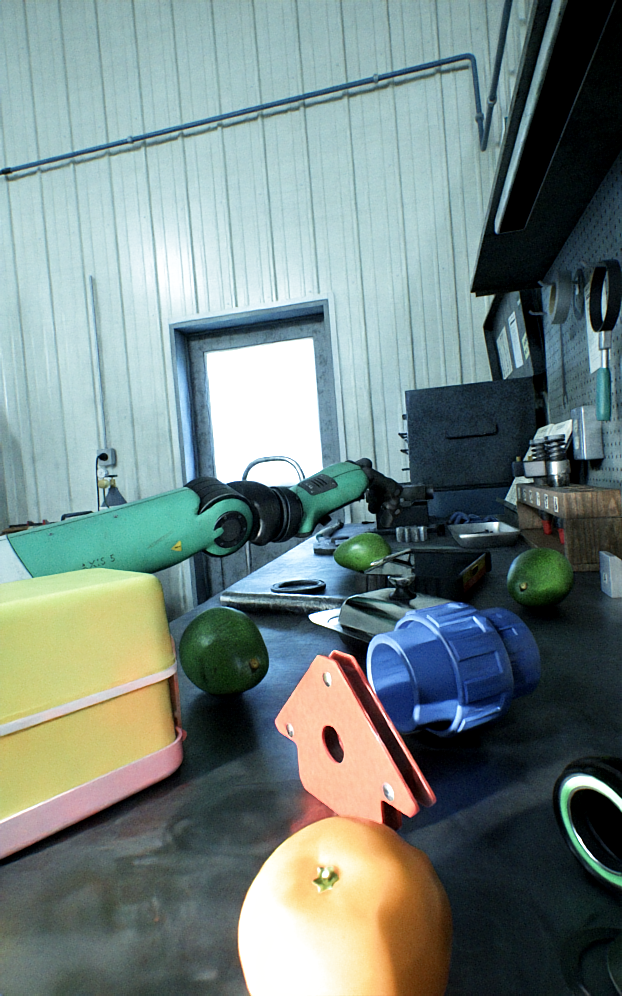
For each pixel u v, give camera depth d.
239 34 3.263
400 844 0.189
